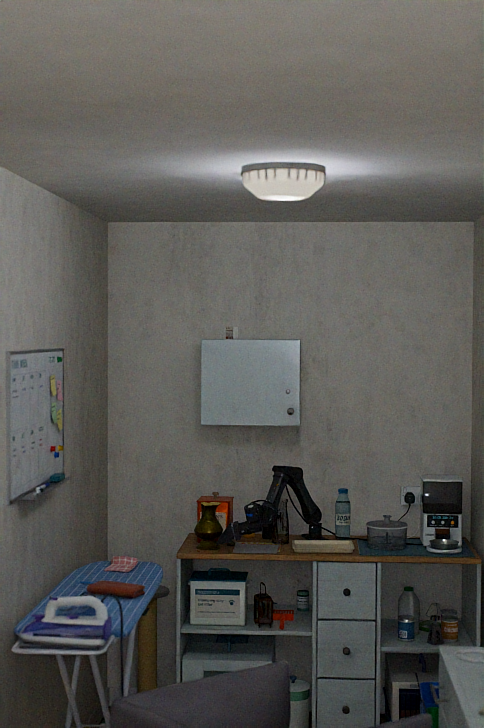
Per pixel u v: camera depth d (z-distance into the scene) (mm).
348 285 5432
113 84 2402
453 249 5395
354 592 4972
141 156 3402
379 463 5447
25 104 2621
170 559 5526
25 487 3924
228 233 5462
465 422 5415
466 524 5428
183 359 5494
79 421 4866
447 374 5414
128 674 4186
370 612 4970
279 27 1943
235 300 5469
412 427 5432
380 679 5477
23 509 3939
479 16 1870
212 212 5020
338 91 2462
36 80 2367
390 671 5152
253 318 5466
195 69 2260
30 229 4010
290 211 4962
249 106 2632
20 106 2645
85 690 5032
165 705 3472
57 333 4440
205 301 5479
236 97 2531
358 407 5446
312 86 2413
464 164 3535
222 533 5093
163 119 2800
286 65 2222
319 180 3567
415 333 5418
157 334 5498
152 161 3502
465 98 2530
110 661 5560
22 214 3900
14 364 3770
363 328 5433
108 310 5511
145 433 5516
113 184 4064
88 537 5076
